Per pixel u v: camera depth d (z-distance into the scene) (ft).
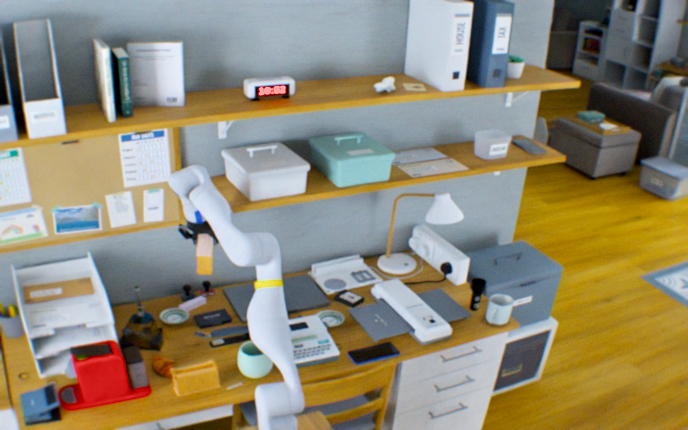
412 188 8.883
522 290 8.900
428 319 7.455
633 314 11.818
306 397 6.478
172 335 7.364
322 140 7.738
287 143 7.794
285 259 8.607
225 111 6.434
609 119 17.779
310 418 6.356
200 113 6.365
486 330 7.635
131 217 7.387
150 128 6.121
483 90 7.471
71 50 6.265
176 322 7.474
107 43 6.383
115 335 6.668
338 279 8.456
